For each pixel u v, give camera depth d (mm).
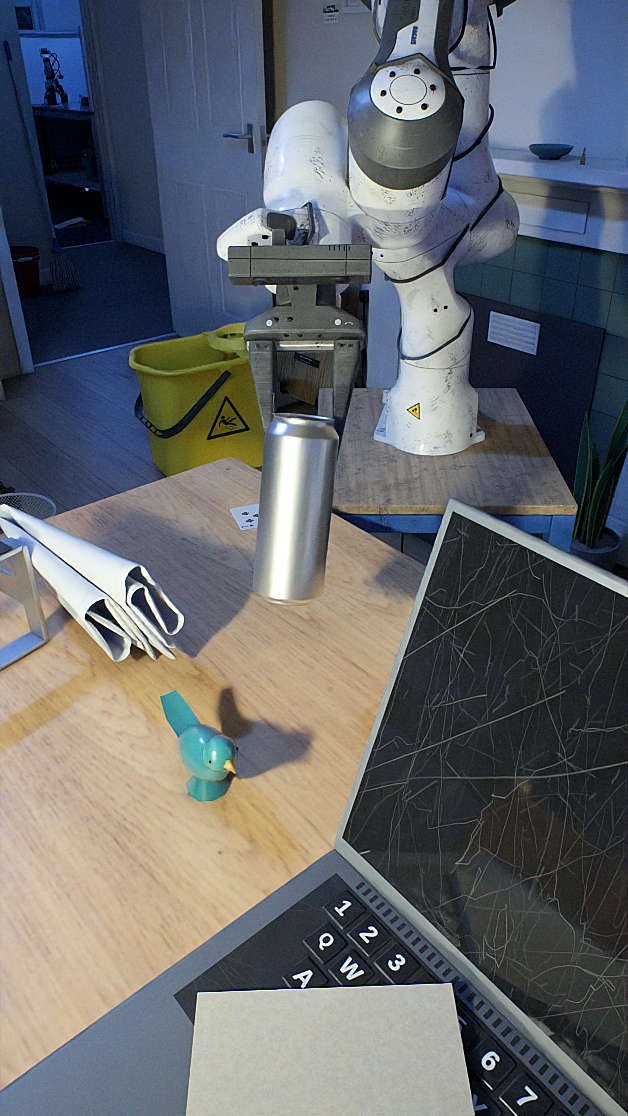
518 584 378
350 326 739
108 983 553
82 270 5533
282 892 451
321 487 694
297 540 697
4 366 3694
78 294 4992
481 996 401
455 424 1285
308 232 731
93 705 788
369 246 678
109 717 773
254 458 2884
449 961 416
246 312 3635
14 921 593
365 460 1281
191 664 839
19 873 628
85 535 1063
